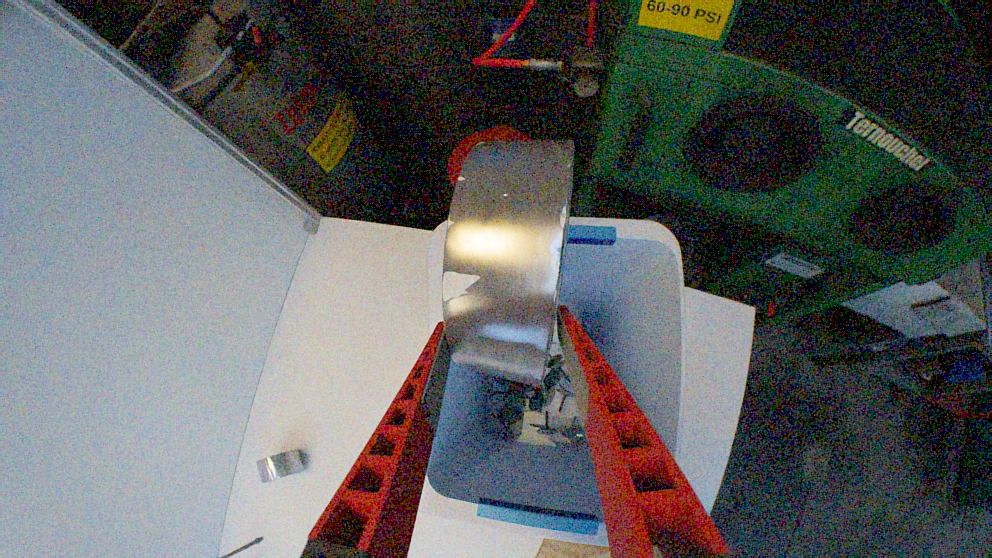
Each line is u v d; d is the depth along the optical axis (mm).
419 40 929
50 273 324
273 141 828
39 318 320
